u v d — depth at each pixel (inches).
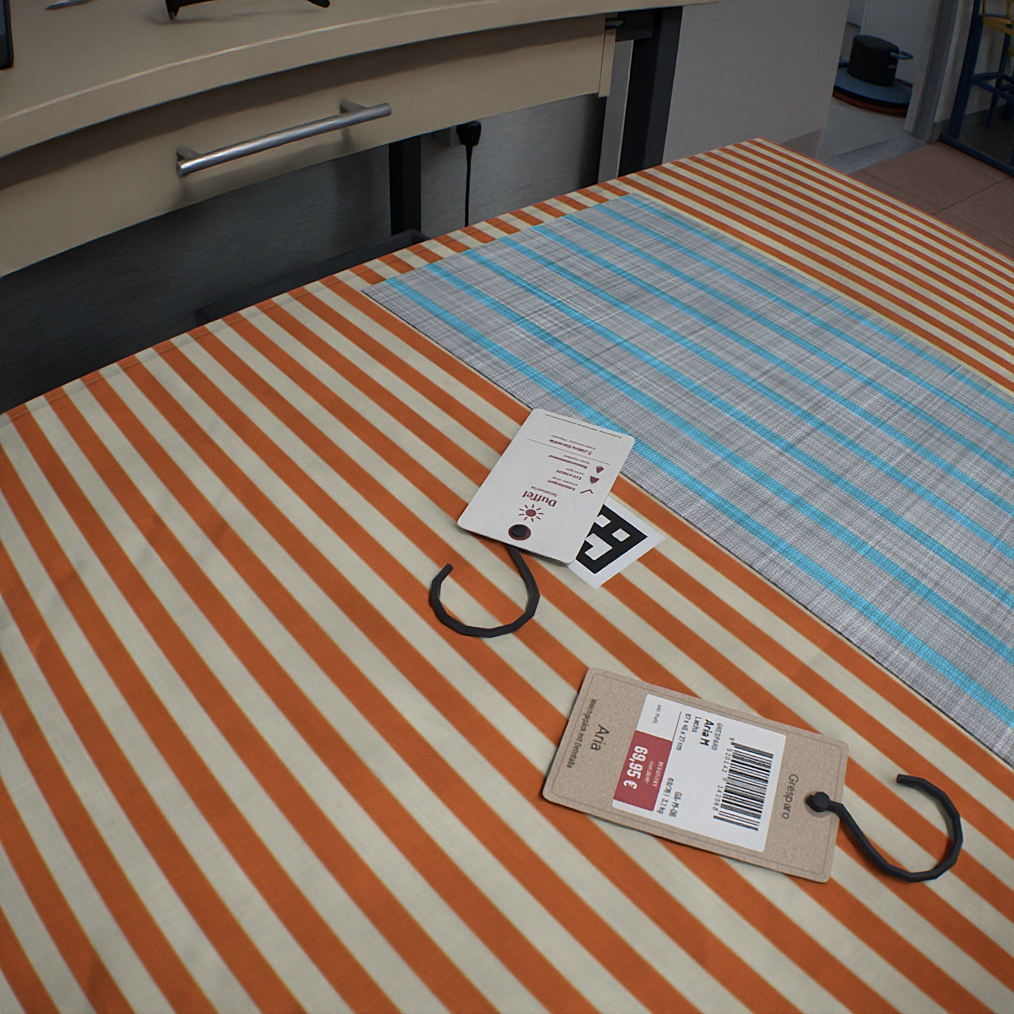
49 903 10.44
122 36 25.70
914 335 21.65
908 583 15.30
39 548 14.99
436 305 21.03
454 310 20.91
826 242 25.13
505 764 12.54
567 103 67.82
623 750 12.63
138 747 12.33
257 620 14.16
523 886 11.22
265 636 13.94
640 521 16.19
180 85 23.36
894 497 16.95
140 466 16.64
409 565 15.18
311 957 10.35
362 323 20.46
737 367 19.83
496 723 13.03
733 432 18.11
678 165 28.53
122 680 13.15
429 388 18.76
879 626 14.55
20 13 31.39
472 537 15.72
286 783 12.12
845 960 10.46
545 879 11.30
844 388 19.54
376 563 15.17
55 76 22.65
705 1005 10.08
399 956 10.45
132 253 50.20
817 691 13.63
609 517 16.22
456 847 11.58
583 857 11.55
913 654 14.14
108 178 24.97
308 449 17.19
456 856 11.49
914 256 25.10
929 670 13.90
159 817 11.57
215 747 12.45
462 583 14.95
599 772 12.36
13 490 16.01
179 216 51.02
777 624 14.60
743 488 16.89
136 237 49.77
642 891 11.21
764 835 11.71
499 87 33.58
